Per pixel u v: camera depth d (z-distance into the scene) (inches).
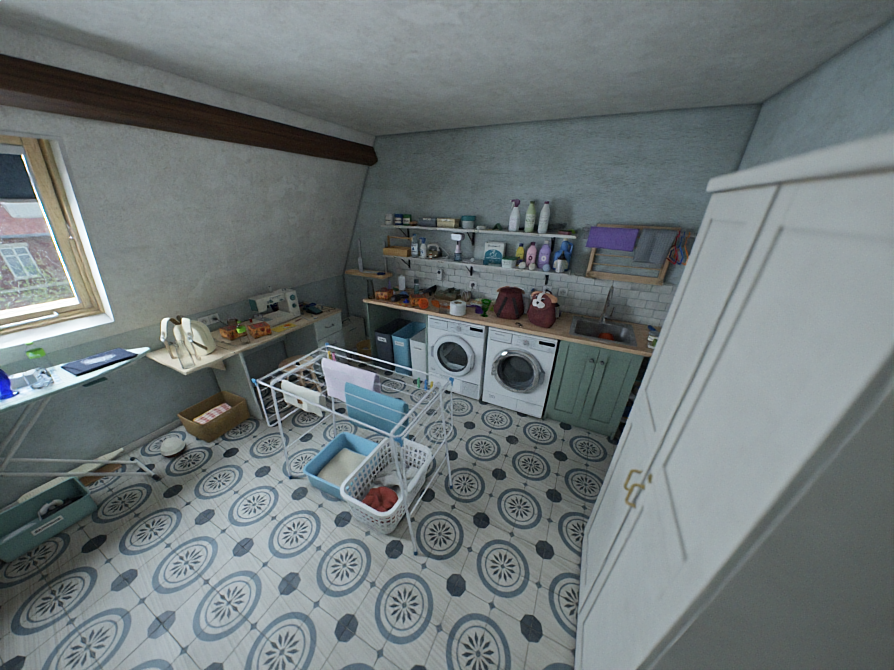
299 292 135.67
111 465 85.81
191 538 68.29
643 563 32.65
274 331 106.44
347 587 60.30
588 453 94.67
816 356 16.27
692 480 26.53
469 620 55.81
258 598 58.19
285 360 109.32
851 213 15.62
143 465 85.76
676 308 40.95
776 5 37.55
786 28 42.23
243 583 60.45
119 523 70.93
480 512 75.85
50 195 61.71
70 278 72.31
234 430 101.13
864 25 40.50
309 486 81.81
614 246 87.41
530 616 56.50
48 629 52.62
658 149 83.91
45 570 61.21
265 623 54.68
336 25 44.94
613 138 87.40
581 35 46.25
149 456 89.93
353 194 129.30
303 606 57.22
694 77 59.58
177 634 52.84
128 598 57.41
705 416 26.91
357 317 163.01
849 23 40.28
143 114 59.68
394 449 54.11
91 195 63.04
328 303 152.90
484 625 55.16
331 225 129.32
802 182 21.36
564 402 102.27
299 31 46.62
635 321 103.95
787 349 18.62
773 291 21.30
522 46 50.02
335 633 53.67
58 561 62.87
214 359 86.98
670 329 42.27
